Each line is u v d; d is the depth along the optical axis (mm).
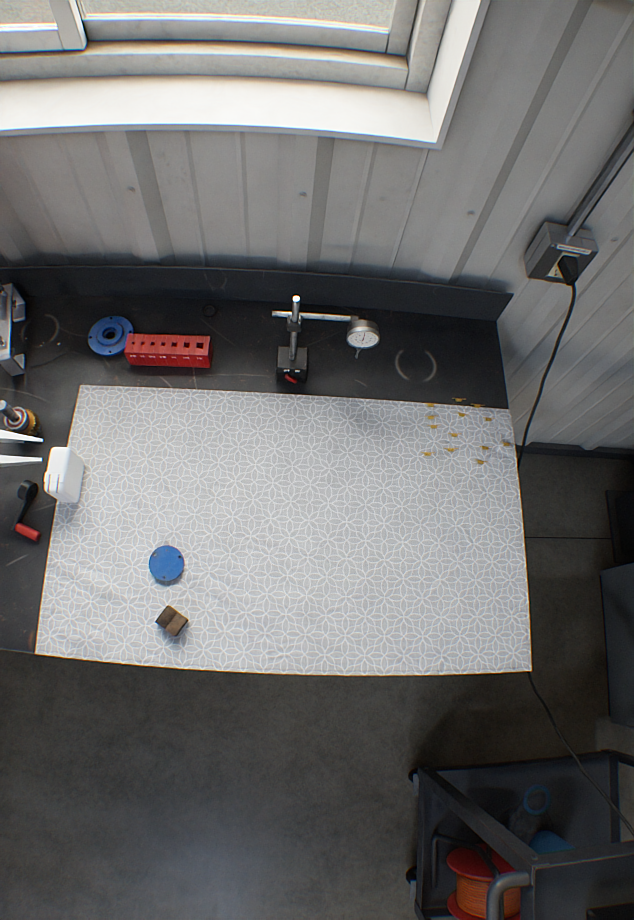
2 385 957
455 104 627
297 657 831
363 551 901
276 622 848
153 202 839
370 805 1482
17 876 1307
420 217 875
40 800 1398
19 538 859
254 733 1538
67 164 752
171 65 697
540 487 1901
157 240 925
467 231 876
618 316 1105
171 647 820
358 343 866
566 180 758
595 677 1666
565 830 1336
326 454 958
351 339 855
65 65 682
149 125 671
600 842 1325
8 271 948
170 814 1426
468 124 679
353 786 1501
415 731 1574
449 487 954
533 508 1870
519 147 703
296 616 854
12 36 639
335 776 1508
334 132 687
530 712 1614
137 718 1522
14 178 771
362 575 886
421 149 732
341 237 935
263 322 1048
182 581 859
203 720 1539
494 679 1647
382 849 1434
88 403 956
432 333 1071
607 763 1413
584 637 1715
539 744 1577
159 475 919
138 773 1462
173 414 962
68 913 1286
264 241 951
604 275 975
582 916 710
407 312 1085
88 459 919
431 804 1351
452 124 682
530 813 1350
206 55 684
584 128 658
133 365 993
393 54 715
